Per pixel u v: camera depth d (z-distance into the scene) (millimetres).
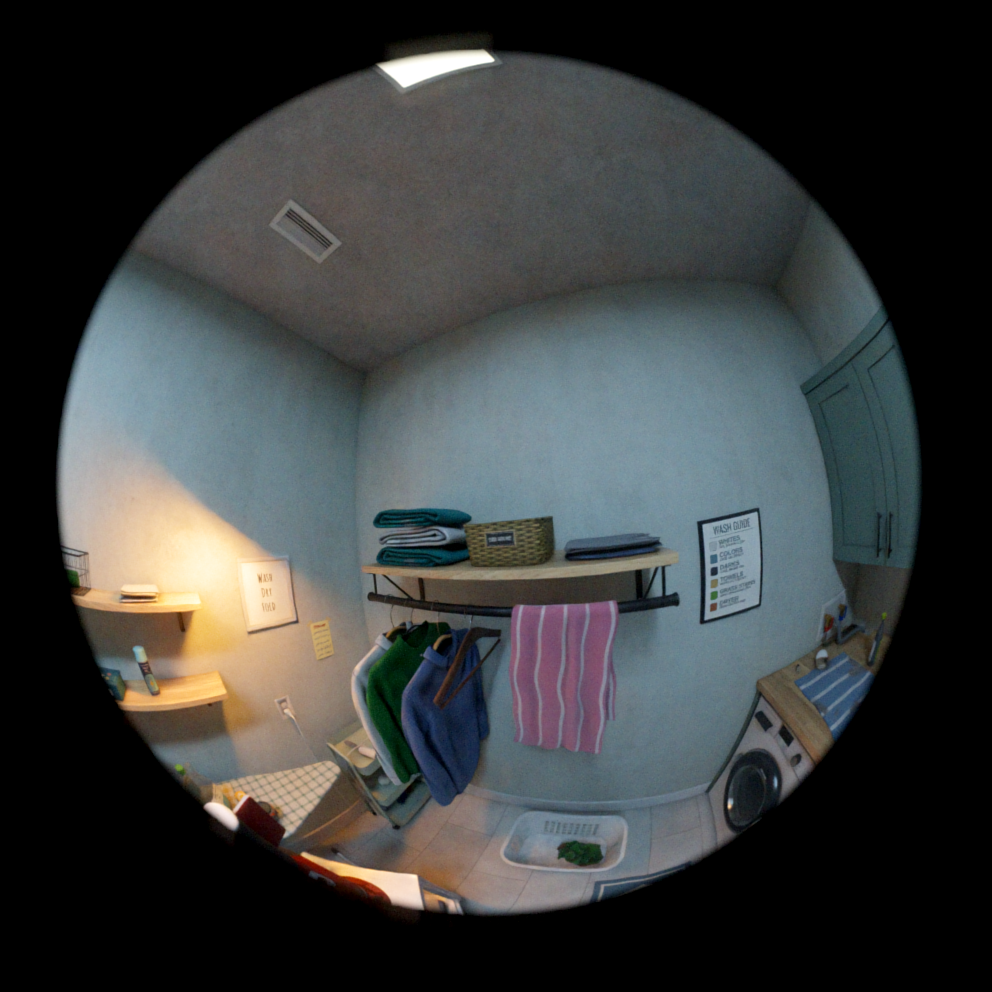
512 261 772
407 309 982
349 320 955
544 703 483
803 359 418
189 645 278
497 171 363
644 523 728
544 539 613
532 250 714
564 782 581
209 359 482
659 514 711
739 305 585
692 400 697
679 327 727
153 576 233
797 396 460
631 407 792
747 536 544
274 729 409
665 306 756
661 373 754
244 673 441
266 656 569
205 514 497
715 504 628
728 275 565
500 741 759
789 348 461
